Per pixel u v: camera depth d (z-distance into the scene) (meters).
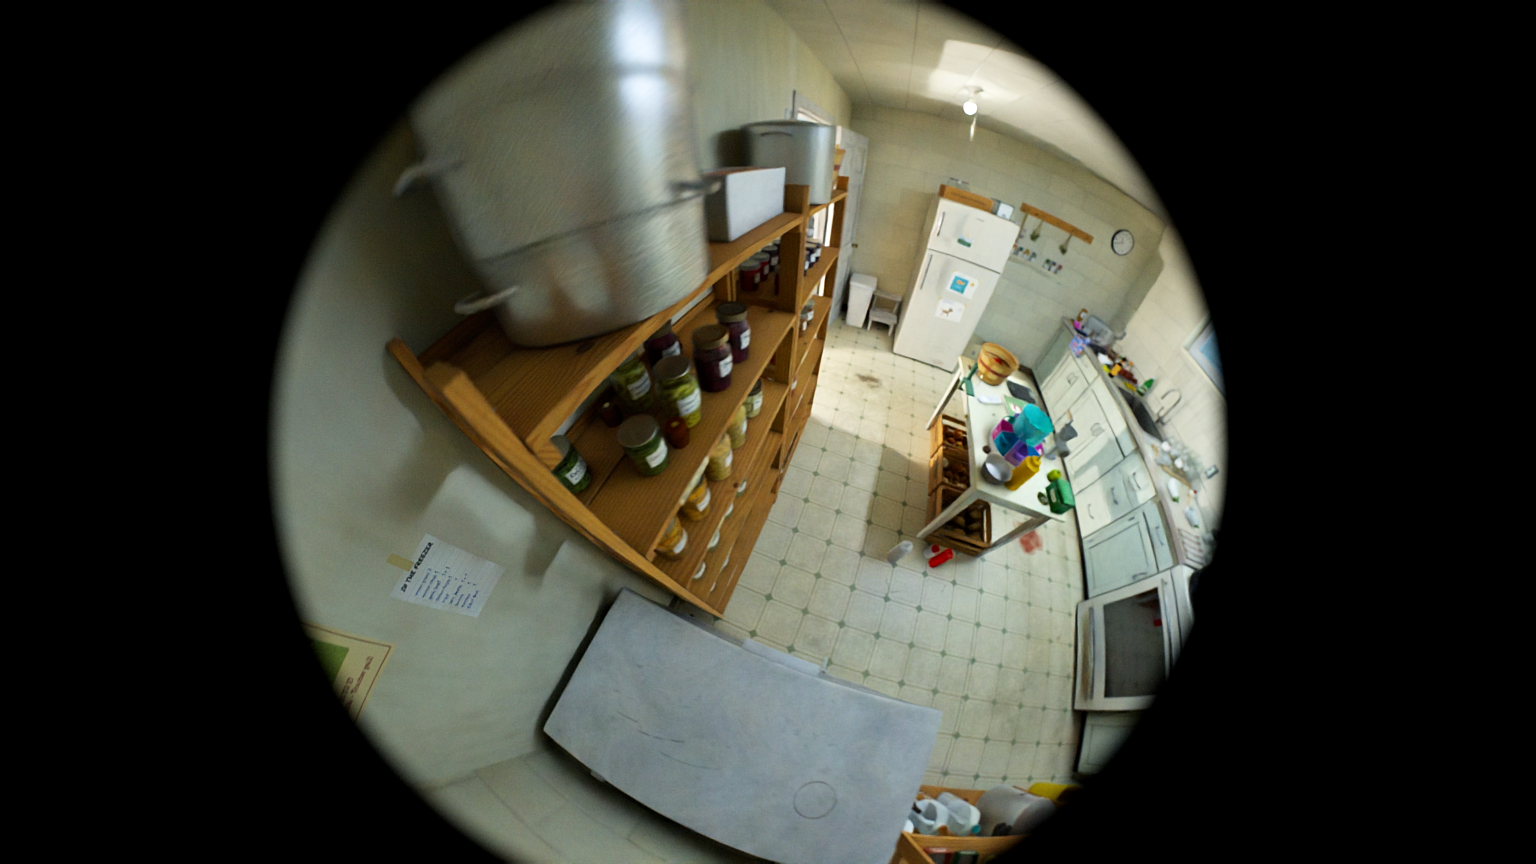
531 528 0.514
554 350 0.253
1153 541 0.794
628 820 0.460
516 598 0.496
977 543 1.477
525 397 0.213
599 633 0.746
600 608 0.834
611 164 0.154
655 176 0.183
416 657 0.263
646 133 0.152
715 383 0.608
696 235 0.266
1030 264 1.915
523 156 0.118
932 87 0.866
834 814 0.420
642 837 0.410
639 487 0.499
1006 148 1.328
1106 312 1.720
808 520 1.848
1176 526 0.646
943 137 1.547
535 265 0.184
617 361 0.254
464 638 0.367
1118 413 1.299
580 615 0.736
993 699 1.038
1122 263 1.307
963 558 1.601
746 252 0.411
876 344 3.023
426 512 0.294
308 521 0.125
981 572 1.526
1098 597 1.048
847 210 2.138
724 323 0.609
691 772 0.512
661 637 0.750
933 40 0.409
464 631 0.367
